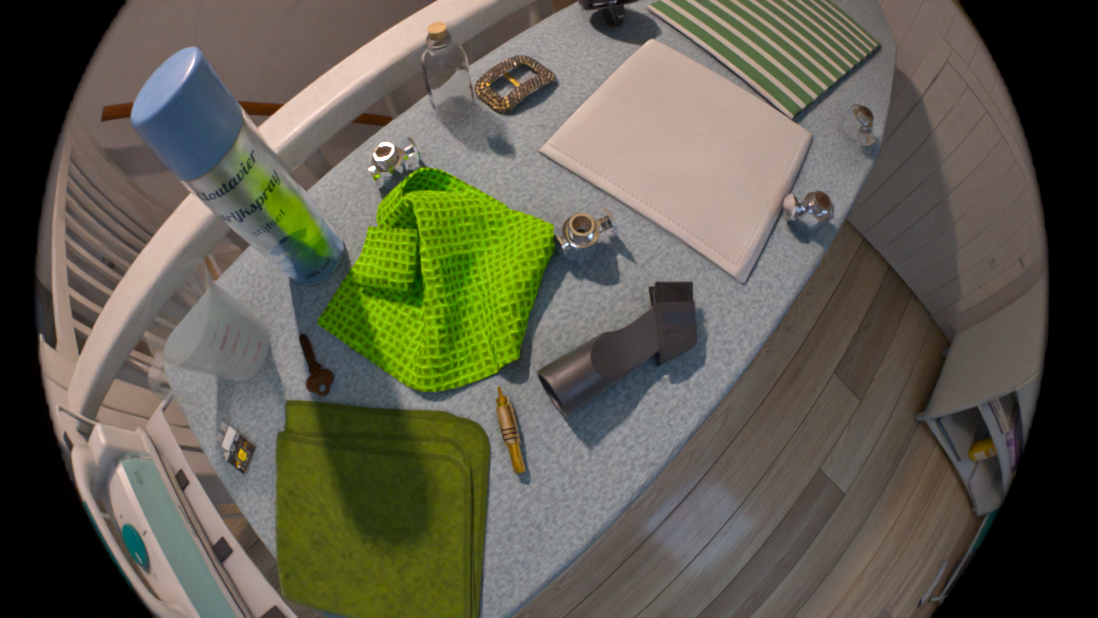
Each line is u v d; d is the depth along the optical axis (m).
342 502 0.291
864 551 1.020
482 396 0.326
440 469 0.302
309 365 0.329
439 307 0.317
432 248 0.319
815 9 0.482
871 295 1.301
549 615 1.011
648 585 1.037
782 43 0.446
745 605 0.999
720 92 0.417
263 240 0.272
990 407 0.793
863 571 0.995
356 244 0.365
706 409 0.323
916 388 1.190
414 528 0.287
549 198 0.378
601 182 0.379
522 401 0.325
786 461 1.138
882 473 1.105
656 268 0.358
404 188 0.365
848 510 1.075
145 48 0.712
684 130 0.398
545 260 0.339
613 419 0.321
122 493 0.224
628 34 0.448
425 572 0.277
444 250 0.328
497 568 0.285
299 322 0.343
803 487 1.110
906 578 0.951
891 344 1.244
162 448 0.311
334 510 0.289
